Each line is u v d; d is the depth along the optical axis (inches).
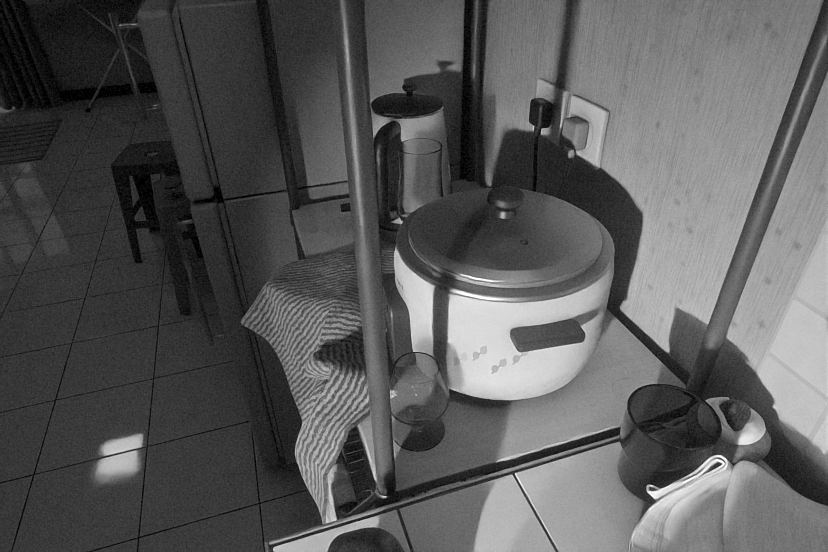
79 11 172.43
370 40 39.09
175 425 66.66
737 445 20.60
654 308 28.49
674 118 24.66
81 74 181.50
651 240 27.70
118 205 117.24
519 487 21.70
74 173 132.32
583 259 22.51
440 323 23.00
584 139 30.32
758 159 21.01
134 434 65.66
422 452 23.19
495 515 20.73
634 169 27.89
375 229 15.05
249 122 39.52
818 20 16.47
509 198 23.53
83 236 106.33
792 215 20.12
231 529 55.29
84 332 81.91
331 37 38.19
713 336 22.97
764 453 20.60
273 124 40.12
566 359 23.57
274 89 37.05
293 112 40.10
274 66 36.27
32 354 78.08
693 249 25.10
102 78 183.94
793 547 18.53
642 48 25.72
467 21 43.33
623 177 28.83
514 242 22.77
